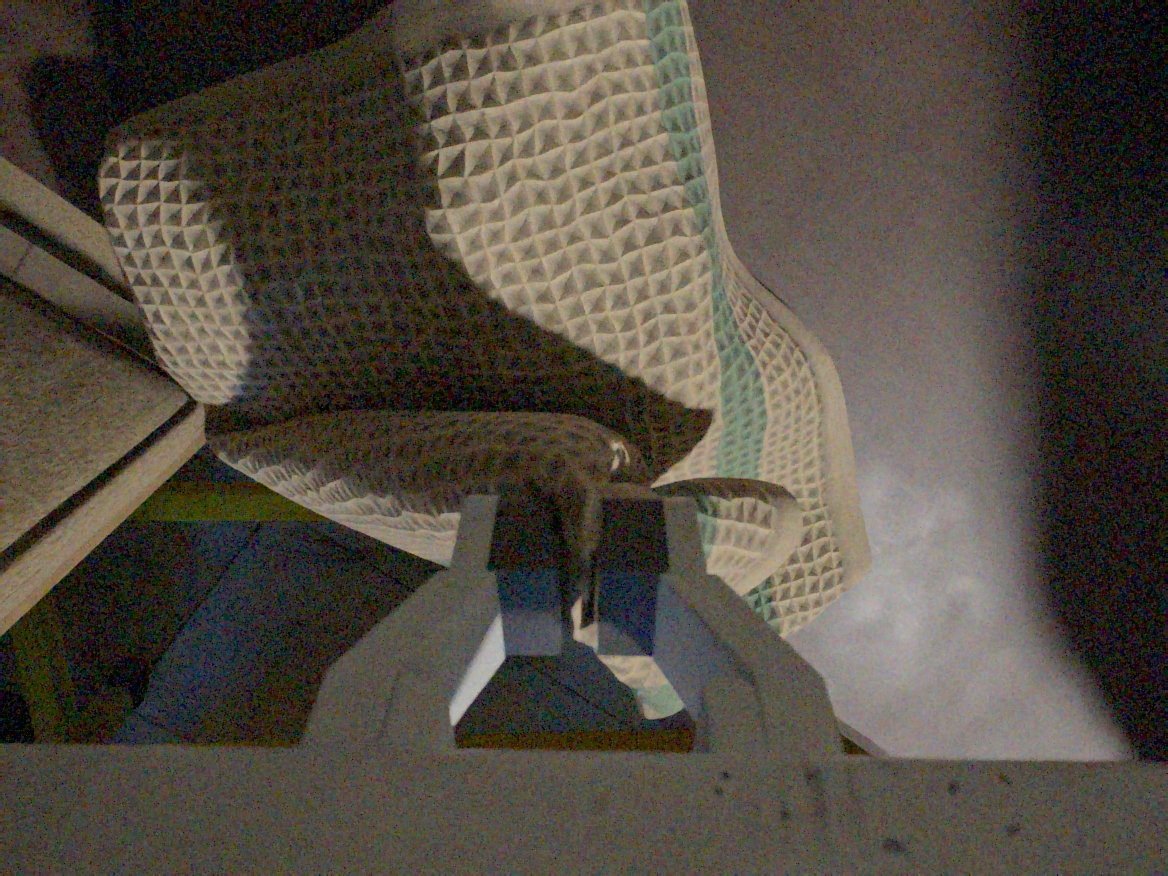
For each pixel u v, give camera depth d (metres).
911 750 0.297
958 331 0.243
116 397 0.353
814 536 0.255
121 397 0.355
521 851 0.062
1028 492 0.264
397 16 0.155
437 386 0.197
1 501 0.277
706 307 0.180
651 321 0.176
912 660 0.283
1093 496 0.267
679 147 0.173
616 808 0.065
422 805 0.065
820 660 0.279
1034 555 0.273
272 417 0.228
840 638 0.277
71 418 0.326
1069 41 0.218
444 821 0.064
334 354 0.196
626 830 0.063
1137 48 0.220
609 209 0.165
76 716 0.907
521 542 0.104
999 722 0.296
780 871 0.061
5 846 0.062
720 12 0.208
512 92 0.154
